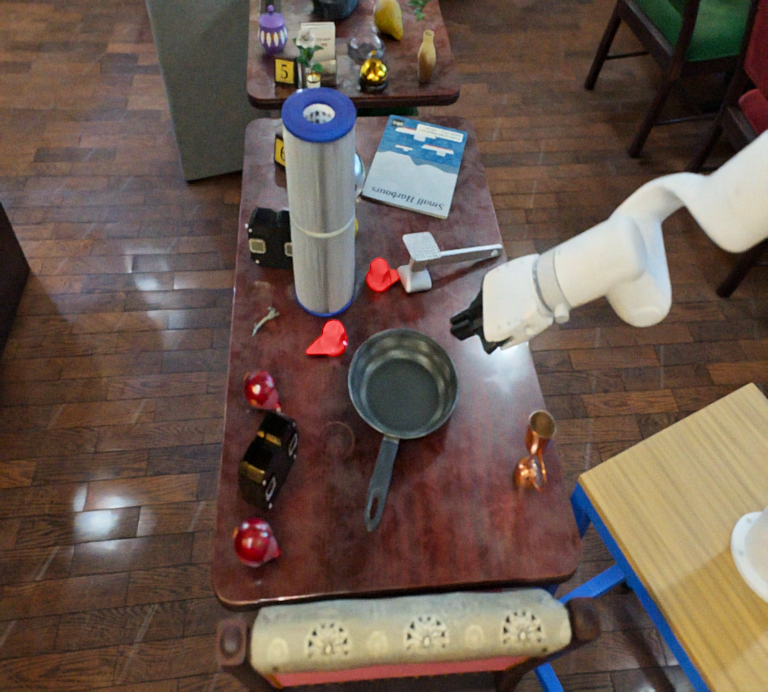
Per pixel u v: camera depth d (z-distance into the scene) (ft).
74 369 6.410
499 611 2.536
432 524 3.320
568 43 10.485
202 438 6.031
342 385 3.791
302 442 3.559
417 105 5.631
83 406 6.174
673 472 3.457
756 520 3.178
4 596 5.161
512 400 3.788
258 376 3.553
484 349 3.156
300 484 3.414
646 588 3.134
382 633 2.453
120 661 4.922
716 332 7.087
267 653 2.406
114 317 6.809
